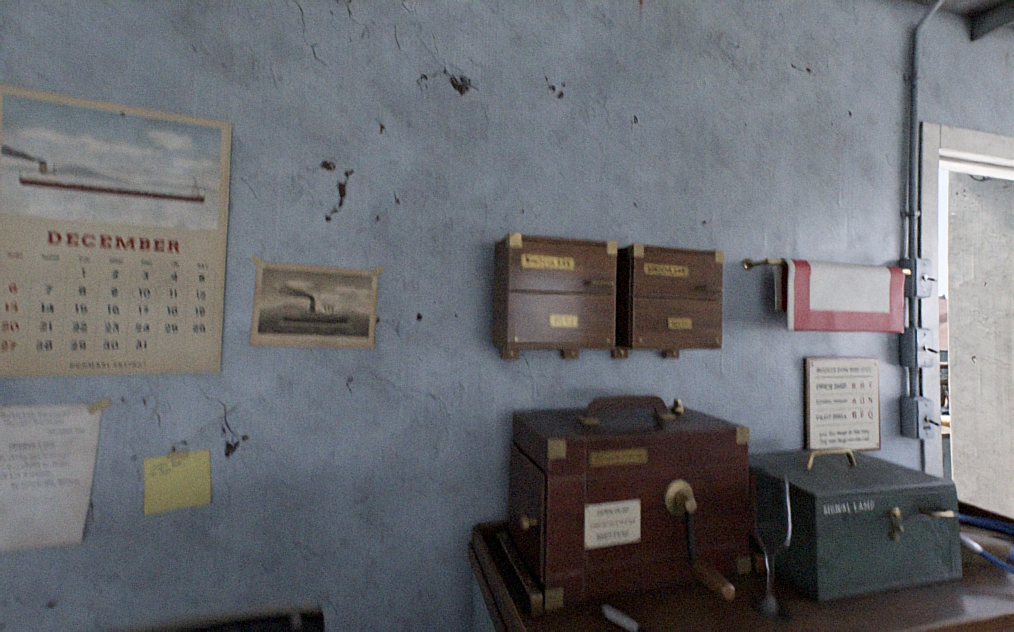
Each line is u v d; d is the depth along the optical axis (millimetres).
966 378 1907
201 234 738
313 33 806
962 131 1356
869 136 1250
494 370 894
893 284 1151
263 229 771
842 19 1227
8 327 663
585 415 802
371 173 830
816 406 1149
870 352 1229
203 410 736
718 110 1090
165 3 738
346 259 812
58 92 692
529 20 940
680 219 1047
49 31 692
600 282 810
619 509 718
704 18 1084
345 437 802
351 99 823
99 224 698
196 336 732
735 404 1082
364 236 823
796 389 1144
